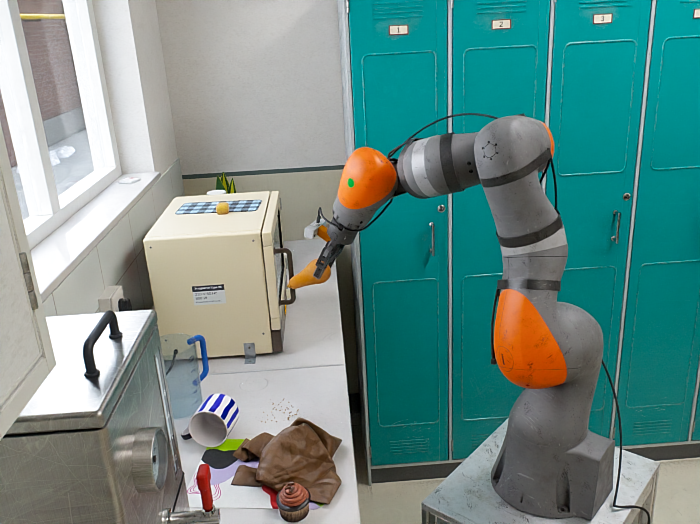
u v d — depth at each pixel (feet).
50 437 2.330
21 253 1.775
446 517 4.829
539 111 7.098
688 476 8.509
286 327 6.676
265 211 6.321
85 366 2.536
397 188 5.533
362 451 9.337
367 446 8.428
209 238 5.679
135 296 6.387
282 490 4.115
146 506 2.760
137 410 2.726
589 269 7.764
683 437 8.662
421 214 7.416
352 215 5.433
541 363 4.381
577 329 4.452
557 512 4.719
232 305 5.902
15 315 1.733
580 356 4.437
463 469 5.285
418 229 7.474
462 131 7.124
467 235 7.533
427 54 6.831
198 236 5.674
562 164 7.312
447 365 8.095
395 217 7.411
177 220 6.149
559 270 4.473
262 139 8.768
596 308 7.944
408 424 8.344
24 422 2.305
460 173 4.812
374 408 8.242
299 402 5.364
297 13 8.262
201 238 5.675
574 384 4.653
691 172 7.429
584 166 7.335
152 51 7.806
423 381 8.151
